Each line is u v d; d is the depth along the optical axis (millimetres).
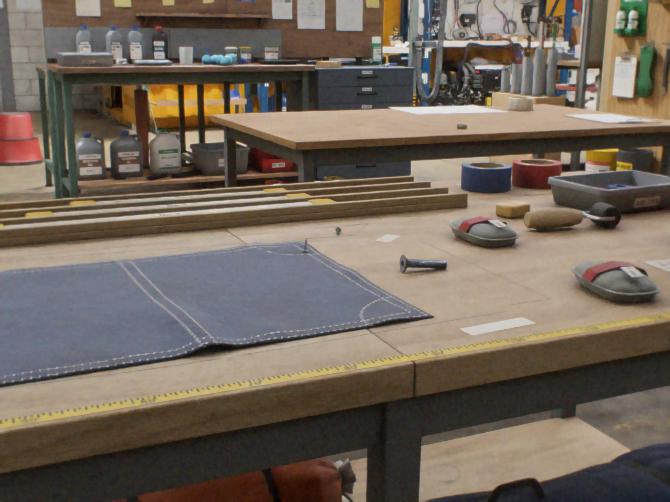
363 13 6222
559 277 1156
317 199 1552
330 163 2641
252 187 1652
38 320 960
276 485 1527
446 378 874
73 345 887
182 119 6505
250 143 3049
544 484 1376
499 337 927
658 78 6129
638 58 6286
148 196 1573
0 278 1107
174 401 759
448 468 1860
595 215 1459
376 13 6263
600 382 1004
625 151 6311
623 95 6422
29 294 1055
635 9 6192
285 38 6024
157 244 1311
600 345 951
